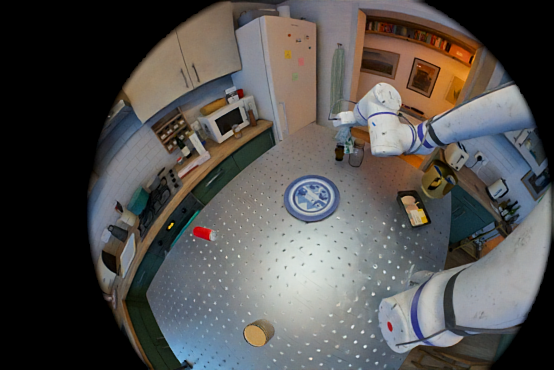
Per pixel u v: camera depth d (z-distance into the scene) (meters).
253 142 1.067
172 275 0.434
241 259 0.525
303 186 0.710
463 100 0.516
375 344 0.352
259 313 0.417
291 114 1.124
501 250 0.066
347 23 0.481
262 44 0.467
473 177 0.802
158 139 0.547
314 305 0.446
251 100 0.897
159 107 0.347
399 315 0.210
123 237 0.400
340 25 0.519
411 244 0.562
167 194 0.654
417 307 0.175
